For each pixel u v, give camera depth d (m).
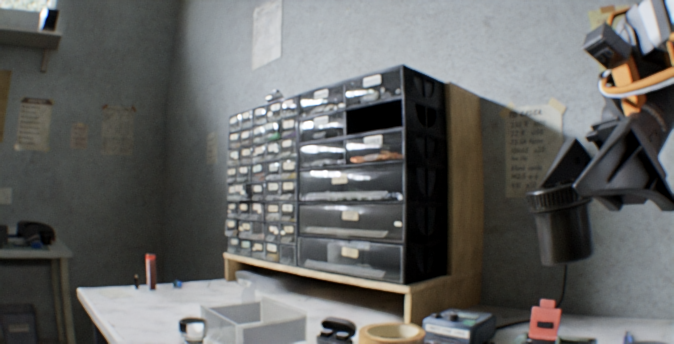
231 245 1.245
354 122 0.900
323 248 1.035
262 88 1.681
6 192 1.776
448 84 0.863
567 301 0.769
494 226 0.925
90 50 2.152
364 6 1.266
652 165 0.276
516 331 0.684
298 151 0.996
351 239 0.856
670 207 0.272
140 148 2.394
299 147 0.995
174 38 2.542
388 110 0.888
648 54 0.313
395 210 0.957
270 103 1.094
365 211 1.027
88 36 2.136
